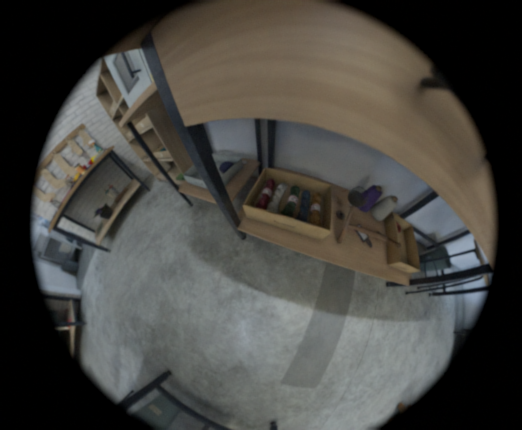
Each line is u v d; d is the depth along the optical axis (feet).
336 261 1.451
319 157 1.989
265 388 0.859
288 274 1.990
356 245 1.542
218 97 0.278
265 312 1.669
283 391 0.803
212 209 2.760
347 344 1.184
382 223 1.712
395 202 1.318
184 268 2.042
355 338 1.213
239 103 0.293
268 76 0.187
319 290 1.803
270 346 1.345
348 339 1.235
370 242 1.481
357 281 1.791
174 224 2.585
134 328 1.151
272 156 2.184
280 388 0.848
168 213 2.781
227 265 2.096
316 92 0.193
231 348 1.314
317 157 2.010
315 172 2.349
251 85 0.224
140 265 1.995
